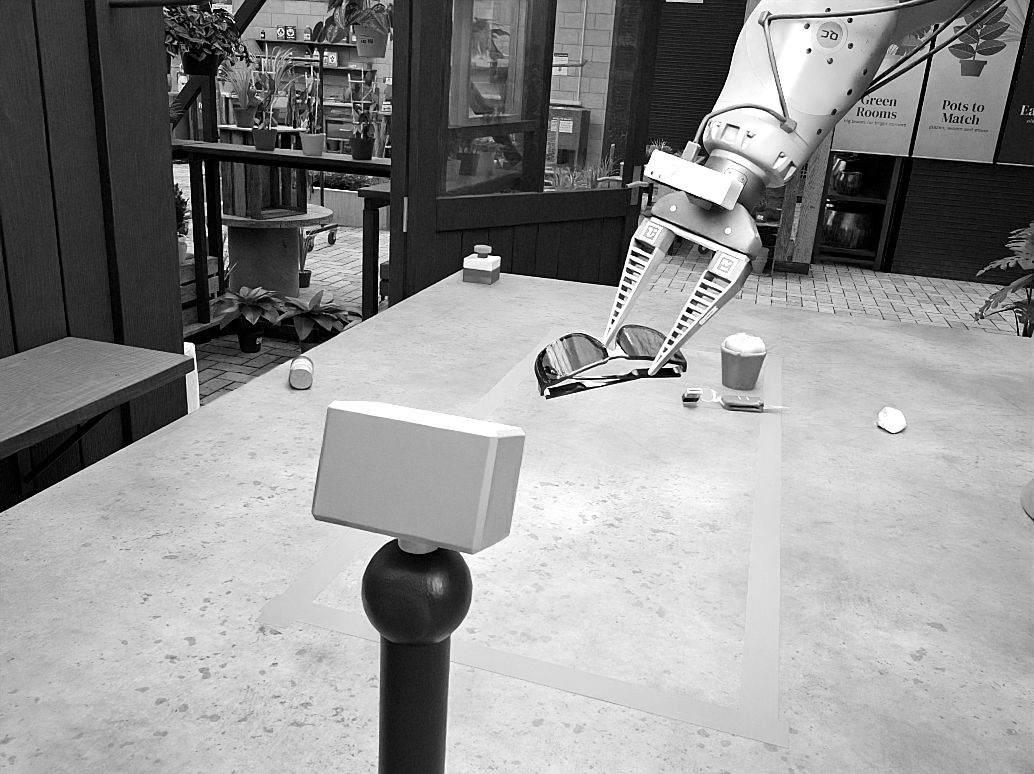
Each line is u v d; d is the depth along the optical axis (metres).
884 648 0.763
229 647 0.707
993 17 6.802
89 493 0.939
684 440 1.191
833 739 0.650
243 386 1.280
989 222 7.257
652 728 0.649
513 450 0.207
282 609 0.761
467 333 1.622
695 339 1.683
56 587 0.771
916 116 7.173
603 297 1.970
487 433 0.193
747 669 0.723
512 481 0.211
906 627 0.796
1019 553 0.945
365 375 1.361
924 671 0.736
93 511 0.903
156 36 1.495
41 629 0.714
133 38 1.443
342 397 1.263
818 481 1.090
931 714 0.684
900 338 1.791
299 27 13.531
